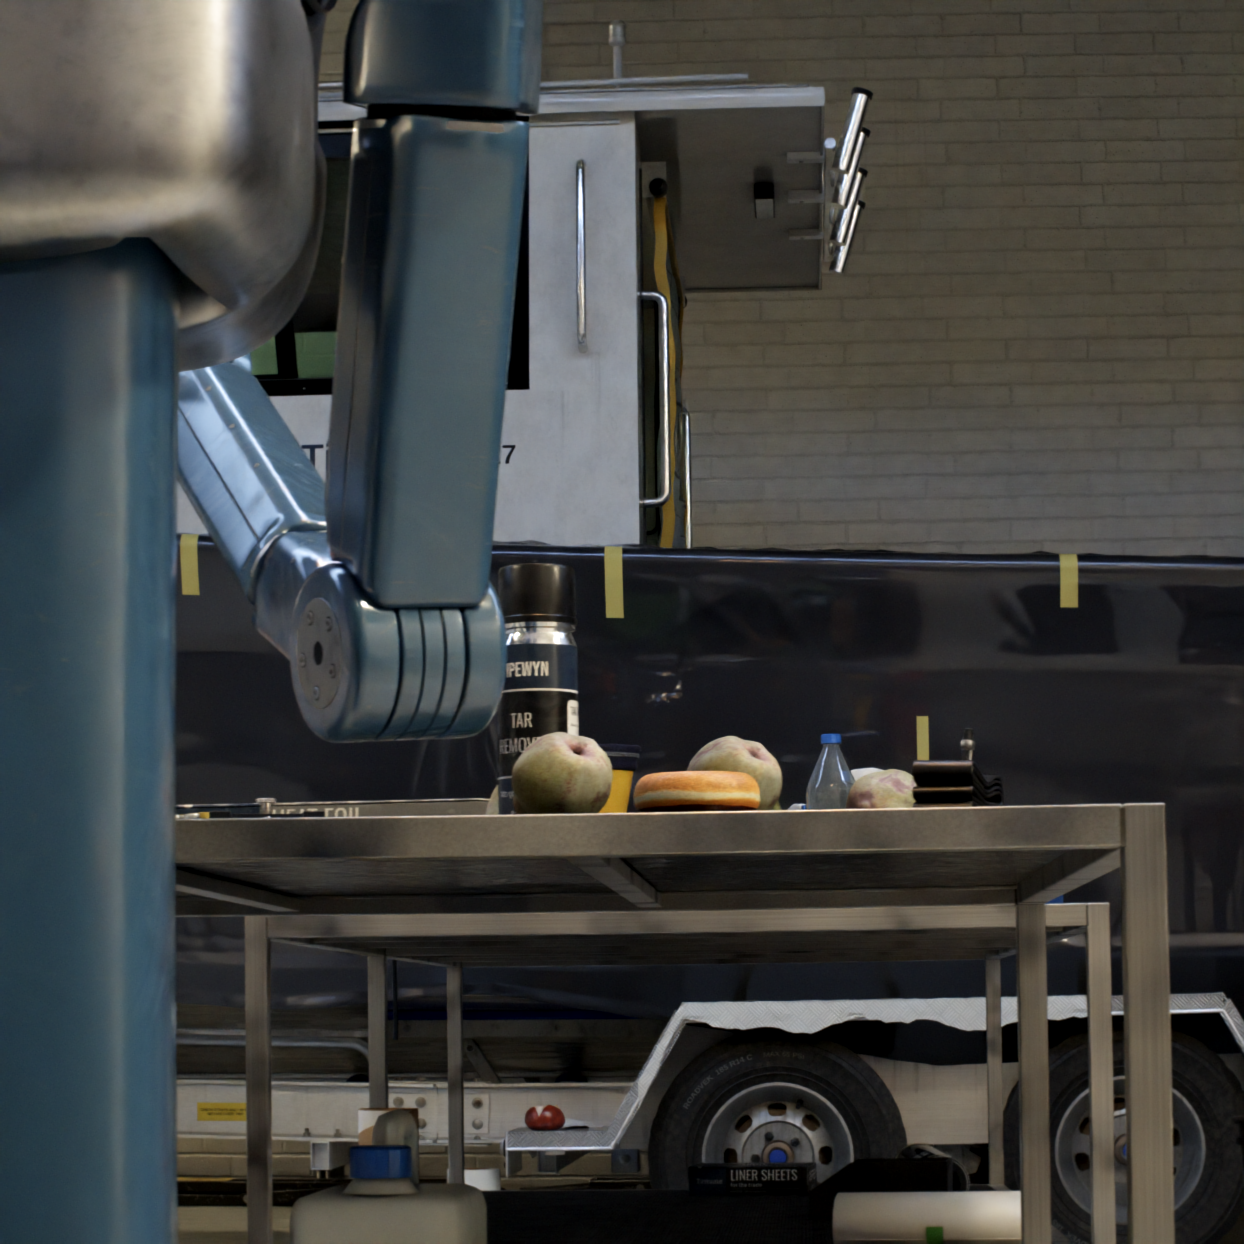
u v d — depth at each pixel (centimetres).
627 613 781.1
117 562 160.4
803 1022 770.3
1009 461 1186.5
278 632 203.1
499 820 219.0
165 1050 161.1
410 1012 840.9
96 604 159.7
